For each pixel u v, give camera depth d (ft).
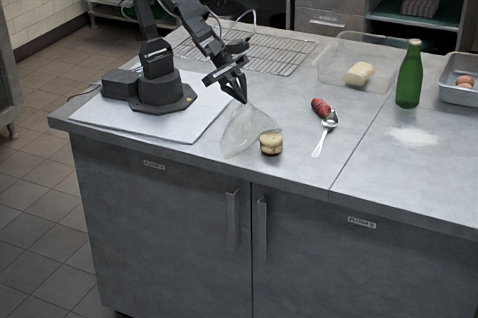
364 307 5.717
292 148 5.633
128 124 5.995
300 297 6.028
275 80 6.762
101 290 7.499
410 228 5.060
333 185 5.155
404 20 11.628
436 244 5.024
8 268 8.738
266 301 6.275
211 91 6.522
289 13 12.470
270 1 15.081
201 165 5.612
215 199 5.886
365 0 11.655
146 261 6.827
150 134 5.834
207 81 5.356
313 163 5.427
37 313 8.035
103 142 6.190
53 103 12.728
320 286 5.835
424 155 5.494
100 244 7.050
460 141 5.670
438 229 4.827
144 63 6.076
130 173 6.238
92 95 6.565
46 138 11.602
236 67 5.518
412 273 5.278
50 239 9.231
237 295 6.428
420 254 5.144
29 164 10.895
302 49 7.420
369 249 5.357
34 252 9.002
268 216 5.691
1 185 10.392
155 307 7.176
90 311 8.044
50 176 10.578
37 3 14.530
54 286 8.429
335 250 5.534
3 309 8.104
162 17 15.317
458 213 4.819
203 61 7.102
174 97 6.233
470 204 4.908
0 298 8.267
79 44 15.198
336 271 5.652
